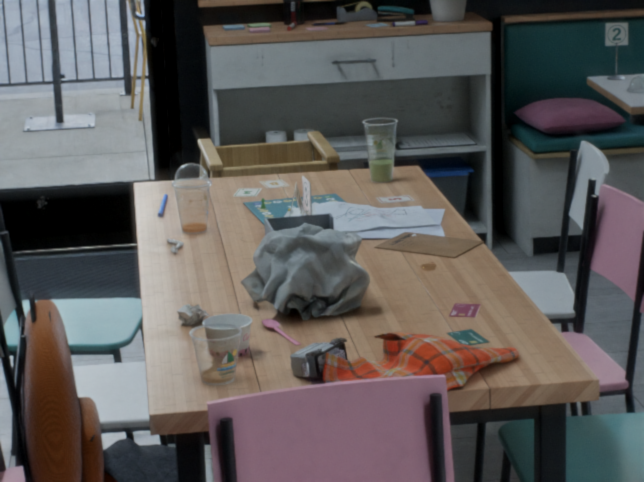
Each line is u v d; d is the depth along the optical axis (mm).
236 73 6188
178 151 6588
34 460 3039
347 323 3288
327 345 3014
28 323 3083
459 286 3505
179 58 6496
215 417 2657
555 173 6305
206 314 3337
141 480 3215
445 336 3188
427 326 3251
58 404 3008
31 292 3102
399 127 6654
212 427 2656
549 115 6280
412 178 4497
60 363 3021
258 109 6564
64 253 6666
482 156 6488
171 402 2892
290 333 3240
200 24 6472
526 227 6400
